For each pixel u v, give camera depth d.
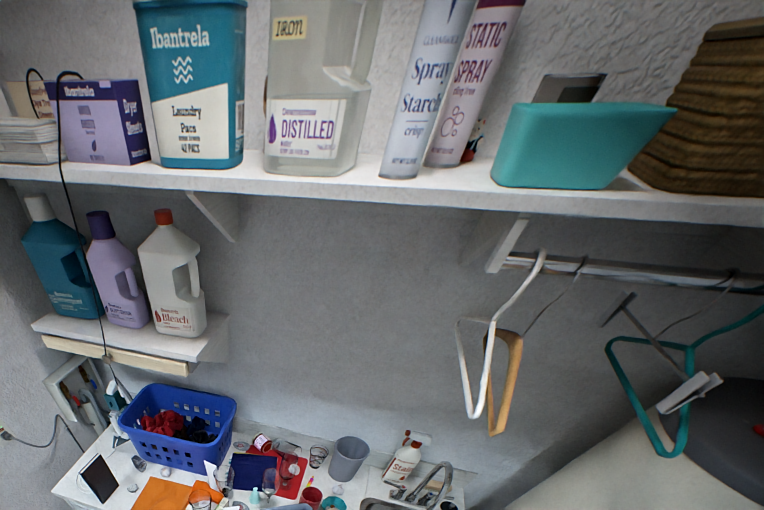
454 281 0.734
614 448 0.695
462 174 0.491
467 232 0.662
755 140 0.351
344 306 0.860
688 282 0.444
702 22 0.423
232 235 0.764
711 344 0.668
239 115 0.515
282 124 0.465
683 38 0.435
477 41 0.424
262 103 0.618
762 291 0.427
